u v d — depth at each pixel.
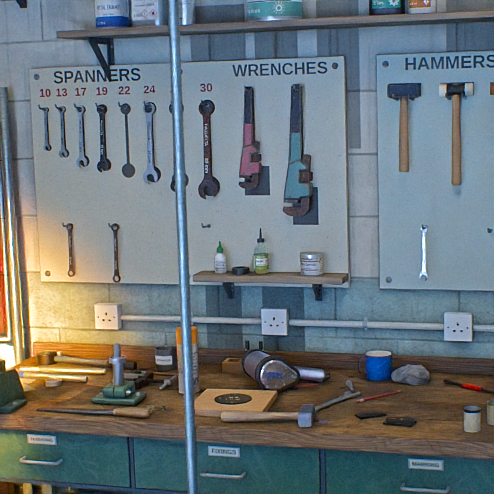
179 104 1.964
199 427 3.137
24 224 3.983
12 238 3.920
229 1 3.651
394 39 3.519
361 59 3.558
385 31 3.523
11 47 3.895
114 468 3.284
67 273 3.941
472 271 3.538
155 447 3.236
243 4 3.640
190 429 2.049
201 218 3.769
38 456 3.351
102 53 3.803
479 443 2.917
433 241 3.559
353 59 3.565
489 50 3.442
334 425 3.097
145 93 3.759
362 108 3.580
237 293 3.793
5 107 3.857
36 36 3.862
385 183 3.575
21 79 3.902
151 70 3.741
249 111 3.639
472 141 3.478
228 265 3.766
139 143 3.792
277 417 3.132
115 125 3.807
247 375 3.668
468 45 3.458
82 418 3.242
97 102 3.813
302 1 3.584
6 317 3.975
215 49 3.689
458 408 3.222
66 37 3.616
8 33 3.891
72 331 3.991
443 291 3.594
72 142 3.861
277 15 3.428
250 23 3.436
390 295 3.645
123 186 3.832
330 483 3.100
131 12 3.613
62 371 3.754
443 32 3.473
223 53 3.683
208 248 3.778
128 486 3.280
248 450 3.155
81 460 3.311
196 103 3.714
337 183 3.619
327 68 3.573
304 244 3.681
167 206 3.797
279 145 3.655
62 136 3.848
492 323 3.564
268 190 3.688
